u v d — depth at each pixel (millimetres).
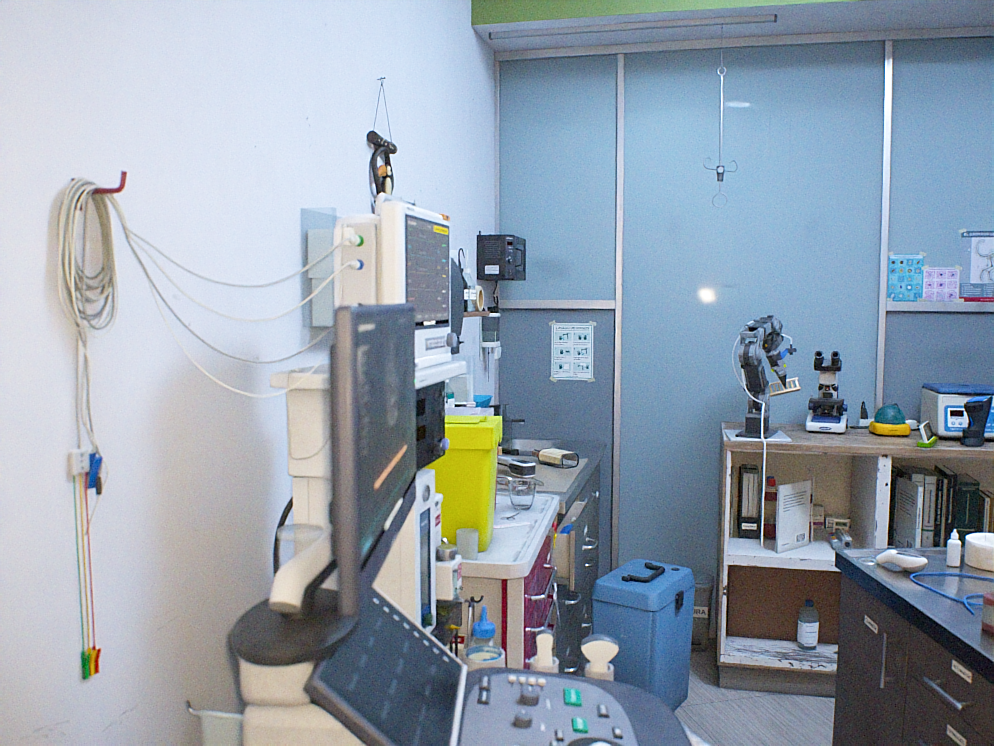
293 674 1064
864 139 3748
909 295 3756
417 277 1704
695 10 3457
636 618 3146
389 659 1186
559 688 1383
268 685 1067
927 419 3577
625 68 3965
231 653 1873
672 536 4093
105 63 1431
